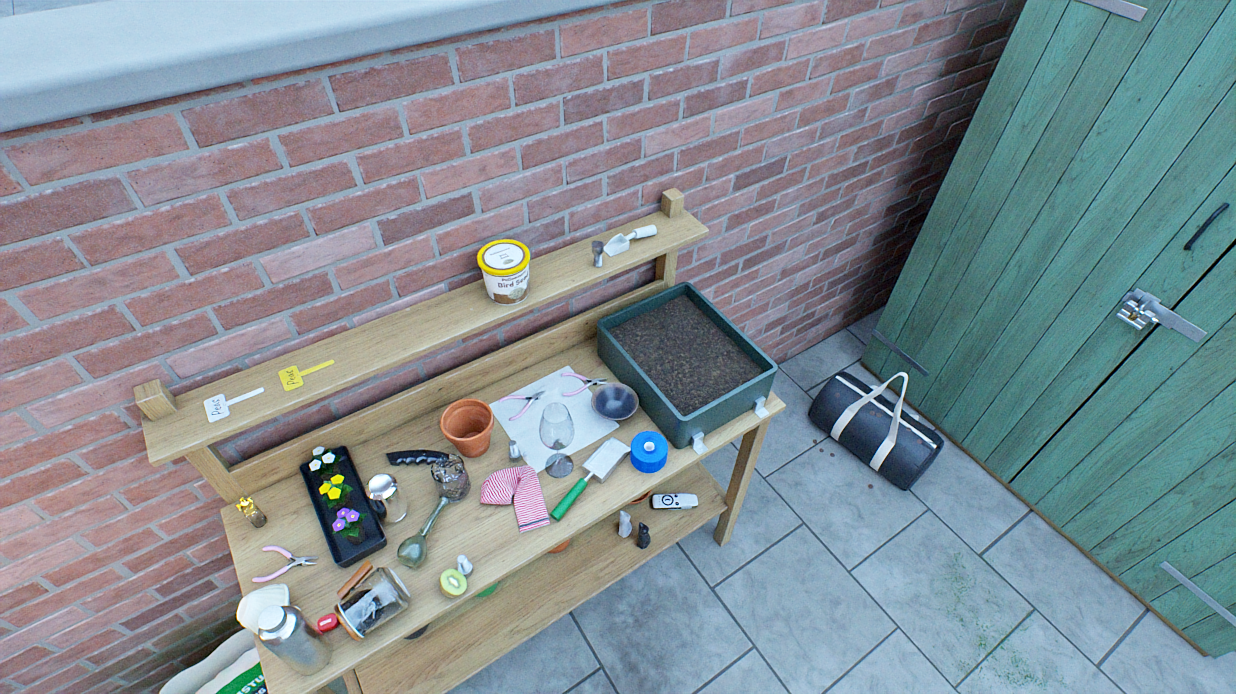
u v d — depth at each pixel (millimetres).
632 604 2179
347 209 1233
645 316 1795
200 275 1155
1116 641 2157
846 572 2284
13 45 903
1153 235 1747
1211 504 1900
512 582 1927
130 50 906
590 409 1674
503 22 1145
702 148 1704
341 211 1228
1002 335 2260
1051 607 2226
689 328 1770
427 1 1072
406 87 1149
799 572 2278
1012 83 1896
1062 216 1928
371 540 1405
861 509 2456
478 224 1438
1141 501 2077
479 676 2008
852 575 2279
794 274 2471
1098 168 1795
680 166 1699
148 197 1024
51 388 1129
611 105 1440
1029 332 2169
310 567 1363
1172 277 1749
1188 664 2114
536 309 1739
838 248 2537
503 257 1409
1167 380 1865
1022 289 2129
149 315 1145
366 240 1301
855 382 2574
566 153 1453
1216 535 1923
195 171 1039
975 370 2417
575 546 2012
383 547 1392
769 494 2486
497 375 1712
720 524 2245
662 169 1670
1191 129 1587
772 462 2585
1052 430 2245
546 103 1342
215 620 1795
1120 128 1712
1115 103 1699
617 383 1671
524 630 1834
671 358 1684
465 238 1442
